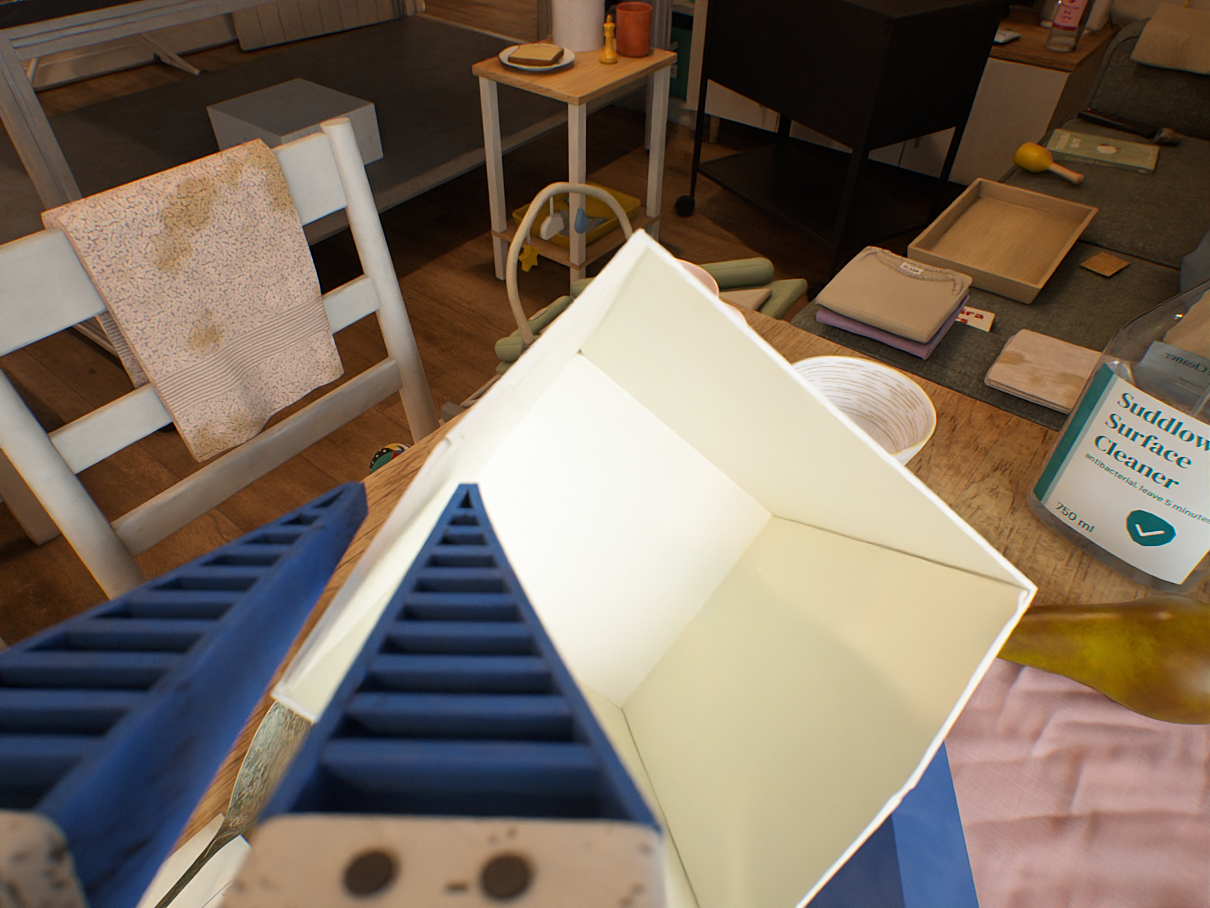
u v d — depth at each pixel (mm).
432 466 137
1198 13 1802
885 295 885
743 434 193
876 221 2076
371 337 1947
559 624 228
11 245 540
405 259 2228
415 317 2014
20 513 1399
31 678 101
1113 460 449
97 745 84
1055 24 2052
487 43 2916
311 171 688
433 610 113
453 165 2129
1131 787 383
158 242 596
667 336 171
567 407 220
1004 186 1485
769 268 1437
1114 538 466
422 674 98
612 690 234
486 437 177
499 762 81
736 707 206
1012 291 1252
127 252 581
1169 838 366
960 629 173
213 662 103
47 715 92
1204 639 373
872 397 553
